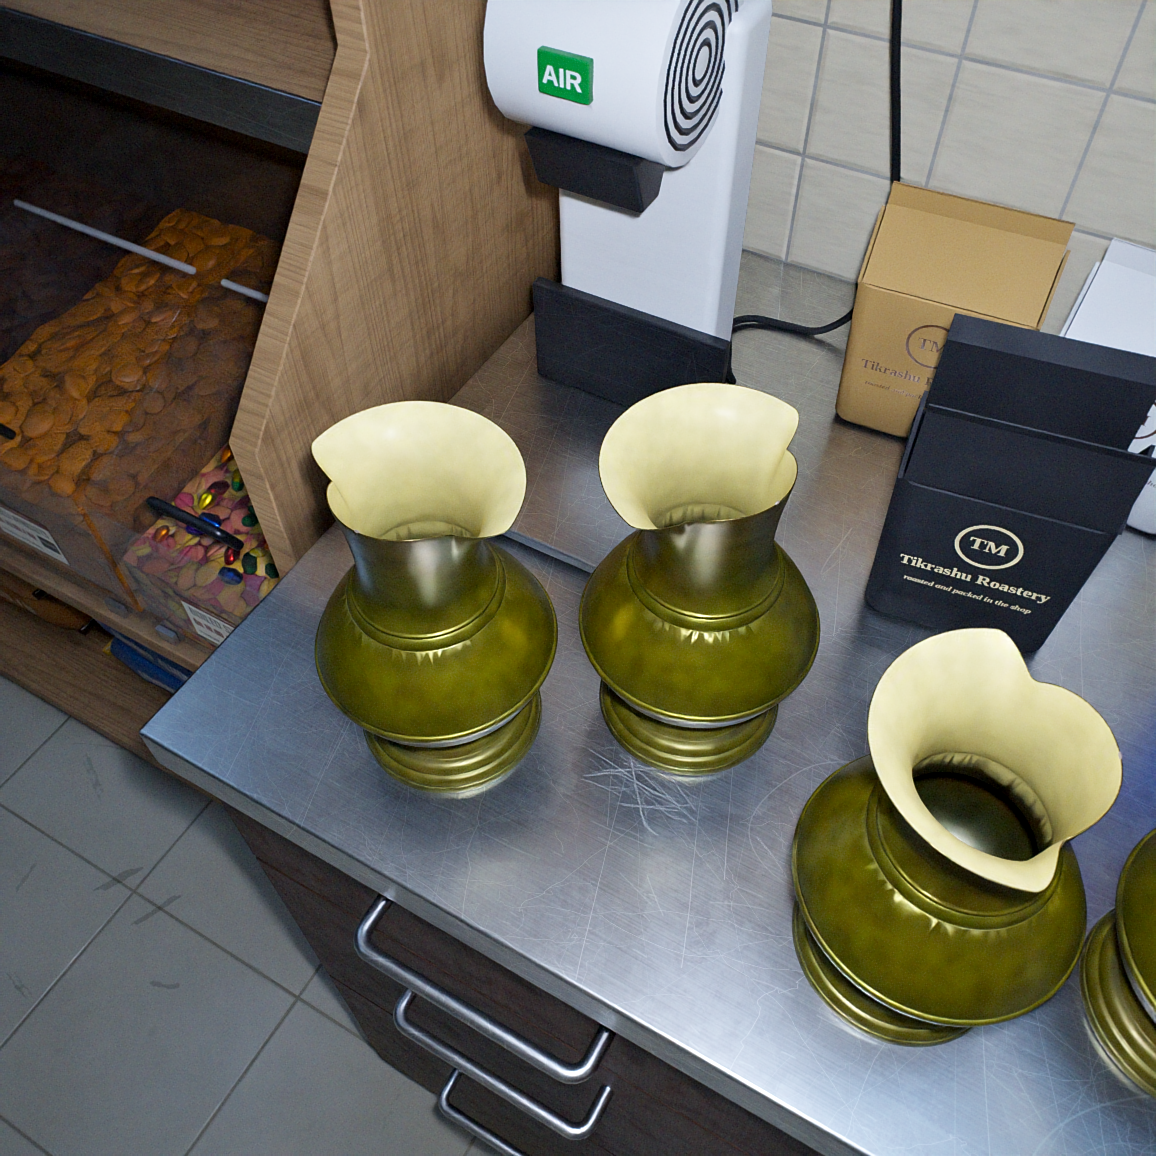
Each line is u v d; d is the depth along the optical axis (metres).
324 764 0.616
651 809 0.595
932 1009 0.441
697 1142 0.715
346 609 0.530
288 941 1.454
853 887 0.449
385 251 0.699
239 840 1.548
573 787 0.604
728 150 0.602
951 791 0.531
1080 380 0.564
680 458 0.522
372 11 0.600
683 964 0.541
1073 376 0.564
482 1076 0.741
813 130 0.816
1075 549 0.571
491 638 0.524
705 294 0.681
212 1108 1.324
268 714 0.637
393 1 0.612
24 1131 1.310
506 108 0.565
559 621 0.678
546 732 0.627
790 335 0.853
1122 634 0.666
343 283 0.673
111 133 1.248
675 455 0.520
